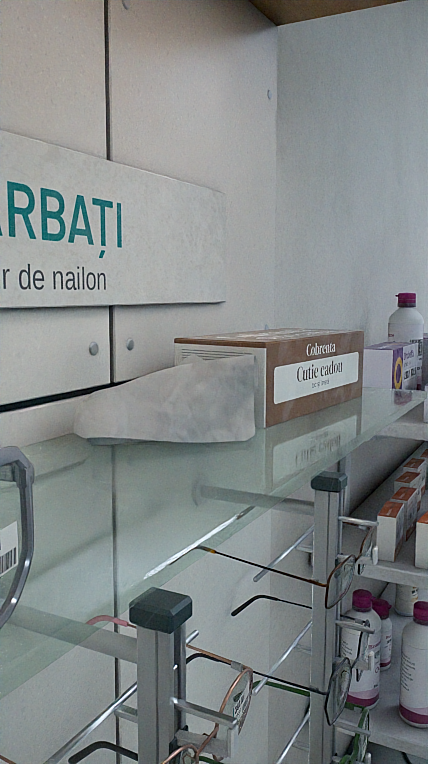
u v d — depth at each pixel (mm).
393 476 1360
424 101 1457
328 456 1018
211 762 569
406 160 1344
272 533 838
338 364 567
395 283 1326
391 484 1304
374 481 1275
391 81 1206
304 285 883
